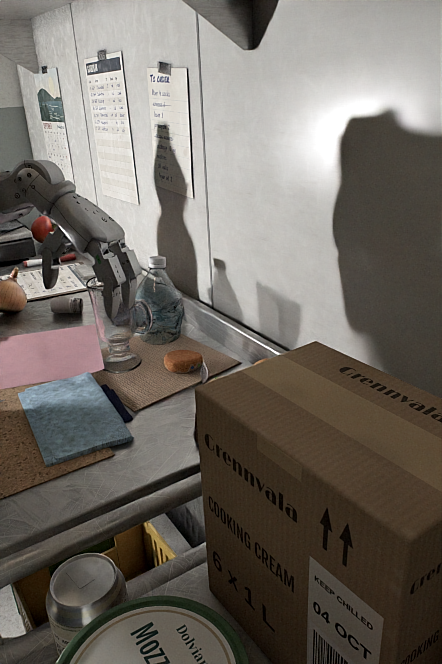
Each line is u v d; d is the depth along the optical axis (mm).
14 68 1725
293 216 778
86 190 1471
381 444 397
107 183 1325
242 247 908
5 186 718
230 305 990
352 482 361
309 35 665
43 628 543
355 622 379
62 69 1389
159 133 1040
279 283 847
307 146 718
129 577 1309
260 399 459
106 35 1129
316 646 430
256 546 464
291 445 400
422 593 352
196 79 894
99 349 1000
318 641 425
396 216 625
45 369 940
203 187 963
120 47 1090
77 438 739
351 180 669
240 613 532
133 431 767
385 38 577
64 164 1560
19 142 1803
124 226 1313
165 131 1019
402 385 469
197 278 1069
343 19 617
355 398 454
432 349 631
